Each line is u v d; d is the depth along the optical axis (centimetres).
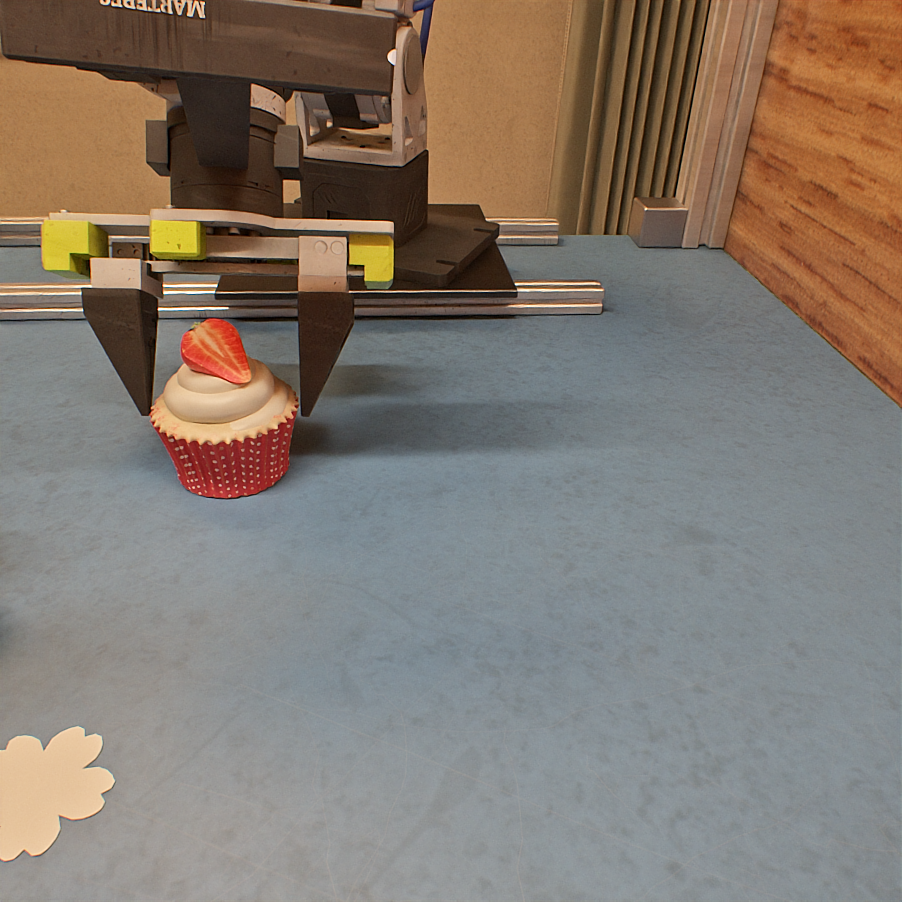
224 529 36.4
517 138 206.7
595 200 205.1
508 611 32.7
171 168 37.9
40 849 23.5
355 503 38.4
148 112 195.8
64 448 41.4
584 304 57.9
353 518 37.4
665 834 24.8
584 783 26.2
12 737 26.8
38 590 32.7
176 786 25.5
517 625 32.0
